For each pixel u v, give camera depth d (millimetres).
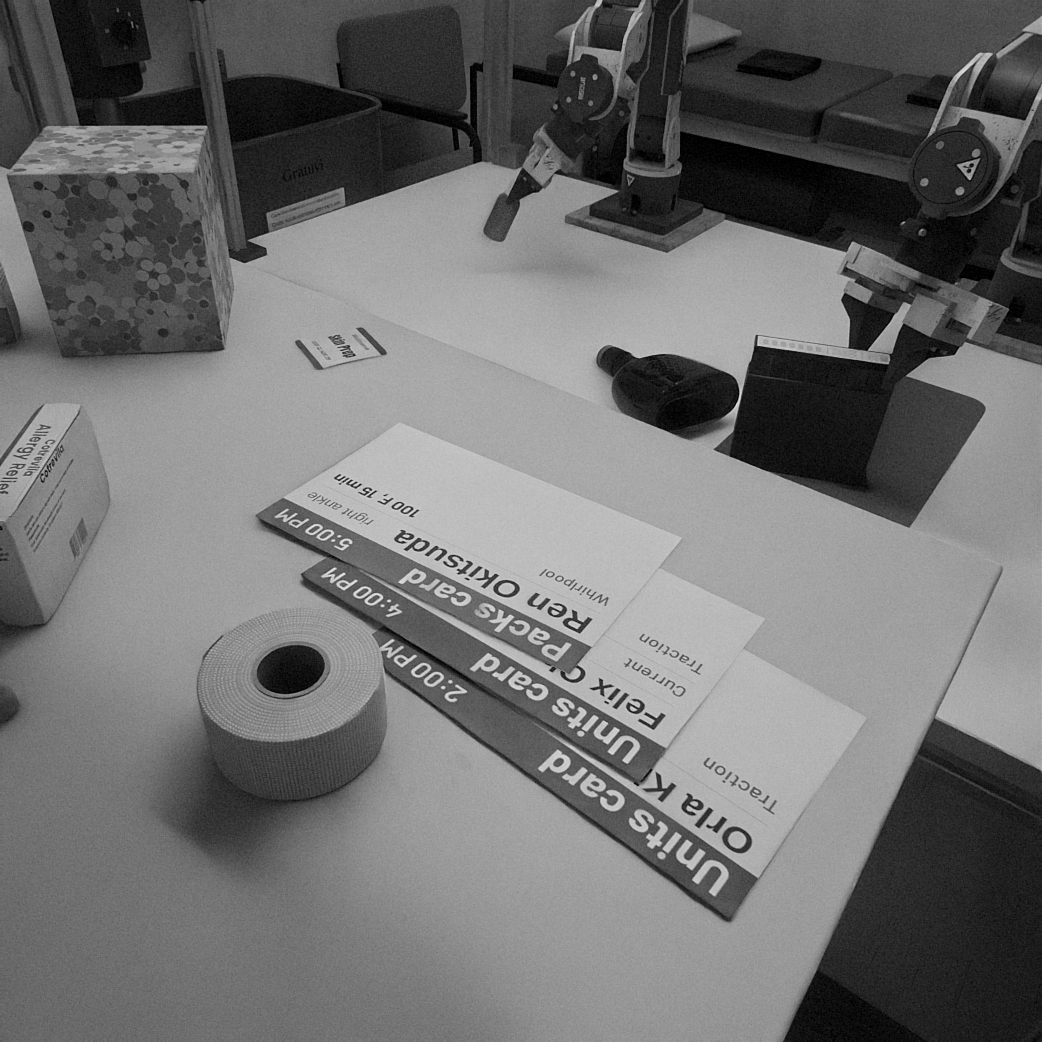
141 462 533
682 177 2990
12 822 342
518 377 636
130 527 485
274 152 1754
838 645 438
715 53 2990
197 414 578
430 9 2421
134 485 515
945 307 743
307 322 690
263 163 1743
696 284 1295
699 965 311
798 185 2791
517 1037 290
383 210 1480
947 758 706
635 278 1303
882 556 495
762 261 1378
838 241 2870
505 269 1307
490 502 515
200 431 563
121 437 553
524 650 421
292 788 349
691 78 2625
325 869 333
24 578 404
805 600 463
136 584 449
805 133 2467
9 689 375
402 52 2367
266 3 2136
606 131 3583
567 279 1288
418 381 625
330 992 298
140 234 587
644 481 541
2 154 1794
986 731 661
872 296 820
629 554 484
